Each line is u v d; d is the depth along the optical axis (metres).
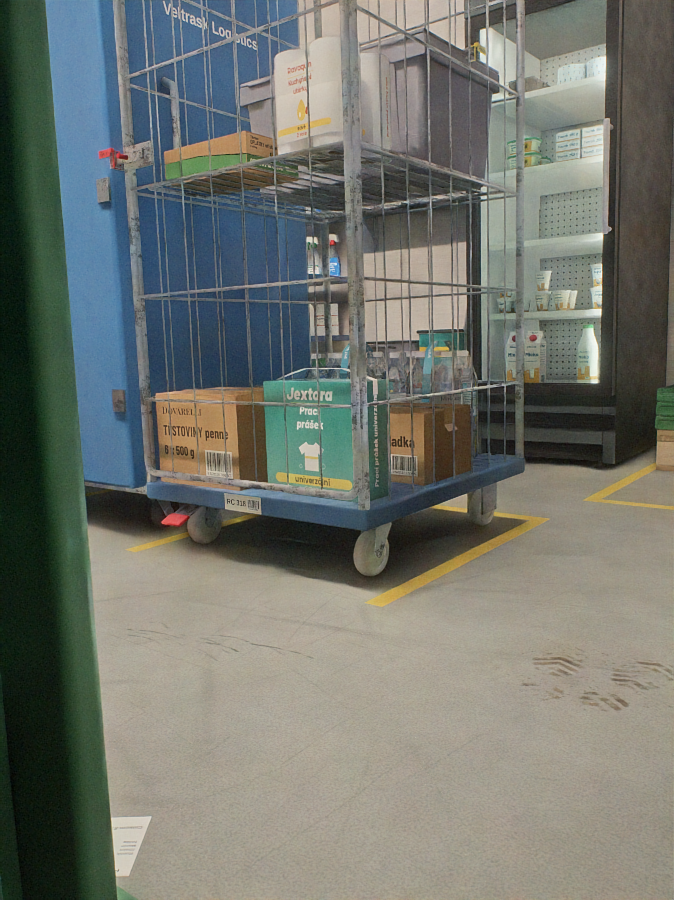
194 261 2.112
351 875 0.788
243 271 2.390
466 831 0.852
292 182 1.967
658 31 3.103
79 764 0.204
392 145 1.900
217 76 2.255
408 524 2.257
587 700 1.146
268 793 0.935
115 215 2.008
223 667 1.303
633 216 2.994
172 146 2.139
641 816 0.868
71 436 0.195
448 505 2.493
